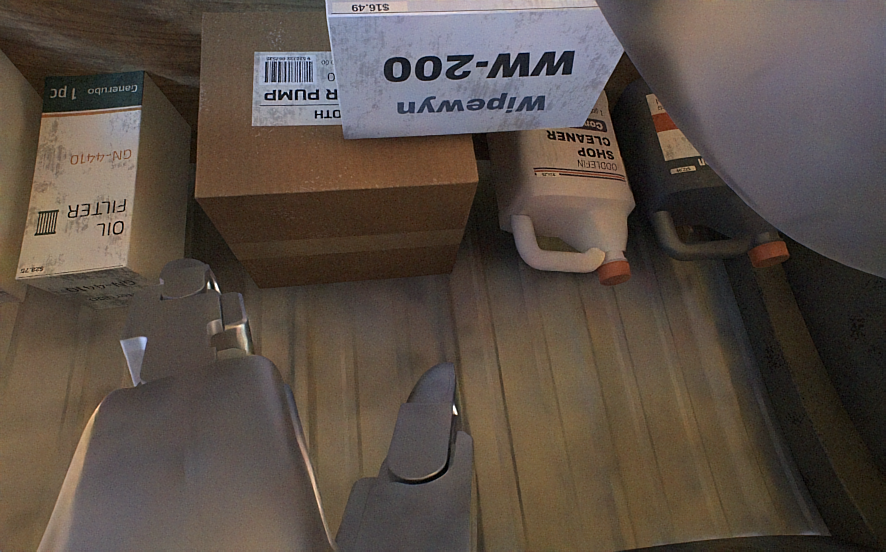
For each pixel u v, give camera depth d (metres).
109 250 0.591
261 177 0.537
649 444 0.891
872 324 0.787
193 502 0.070
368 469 0.814
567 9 0.410
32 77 0.682
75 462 0.078
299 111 0.569
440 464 0.112
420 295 0.931
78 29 0.620
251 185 0.533
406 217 0.613
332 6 0.392
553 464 0.859
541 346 0.926
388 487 0.107
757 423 0.939
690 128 0.080
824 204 0.069
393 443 0.120
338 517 0.784
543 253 0.700
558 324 0.951
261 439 0.080
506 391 0.891
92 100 0.664
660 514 0.853
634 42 0.089
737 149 0.074
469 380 0.888
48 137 0.648
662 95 0.086
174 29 0.625
